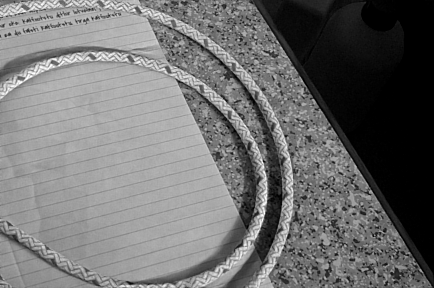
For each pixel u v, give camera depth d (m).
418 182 2.053
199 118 0.708
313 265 0.664
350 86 1.942
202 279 0.636
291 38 2.098
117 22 0.738
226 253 0.656
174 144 0.693
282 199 0.682
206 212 0.670
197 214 0.667
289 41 2.105
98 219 0.652
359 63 1.896
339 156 0.714
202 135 0.701
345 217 0.688
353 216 0.690
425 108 2.157
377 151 2.074
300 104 0.731
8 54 0.705
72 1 0.732
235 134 0.707
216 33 0.751
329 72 1.946
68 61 0.706
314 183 0.698
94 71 0.712
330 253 0.672
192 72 0.728
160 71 0.719
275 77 0.740
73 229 0.645
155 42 0.735
